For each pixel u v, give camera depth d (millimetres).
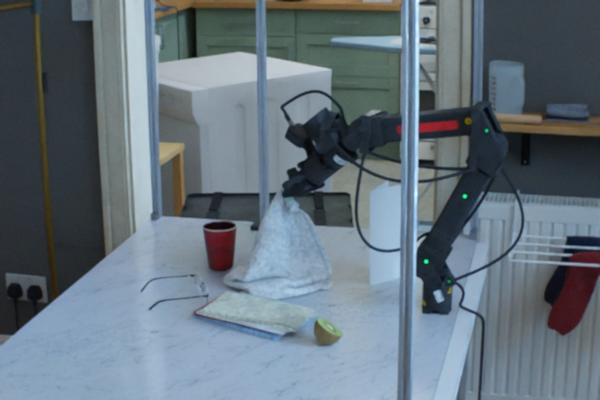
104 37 3256
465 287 2415
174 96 4052
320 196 3446
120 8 3220
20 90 3391
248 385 1961
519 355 3076
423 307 2274
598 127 2835
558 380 3061
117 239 3422
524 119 2865
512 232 2988
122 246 2709
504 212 2974
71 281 3524
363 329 2197
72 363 2052
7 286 3581
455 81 3032
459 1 2971
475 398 3138
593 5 2896
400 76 6320
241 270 2498
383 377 1983
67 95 3354
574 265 2779
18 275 3561
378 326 2210
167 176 4247
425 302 2266
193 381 1978
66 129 3386
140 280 2480
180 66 4456
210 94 4003
